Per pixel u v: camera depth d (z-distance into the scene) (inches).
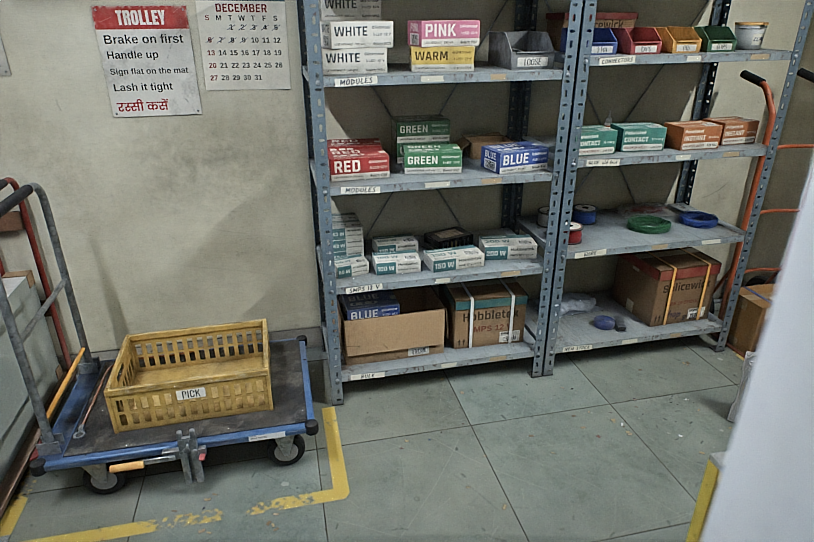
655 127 82.79
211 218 89.23
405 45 85.12
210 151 85.19
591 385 91.22
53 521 67.45
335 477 73.46
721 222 96.43
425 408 86.19
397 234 92.40
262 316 97.87
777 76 100.74
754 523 19.68
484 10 85.55
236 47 80.25
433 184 76.08
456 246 91.96
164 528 66.44
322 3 73.56
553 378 93.01
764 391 18.61
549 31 85.72
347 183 74.89
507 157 77.86
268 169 88.10
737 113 102.00
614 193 103.15
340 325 85.41
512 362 97.30
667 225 91.92
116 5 75.25
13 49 74.74
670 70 95.90
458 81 71.32
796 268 17.06
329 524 66.81
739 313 98.83
